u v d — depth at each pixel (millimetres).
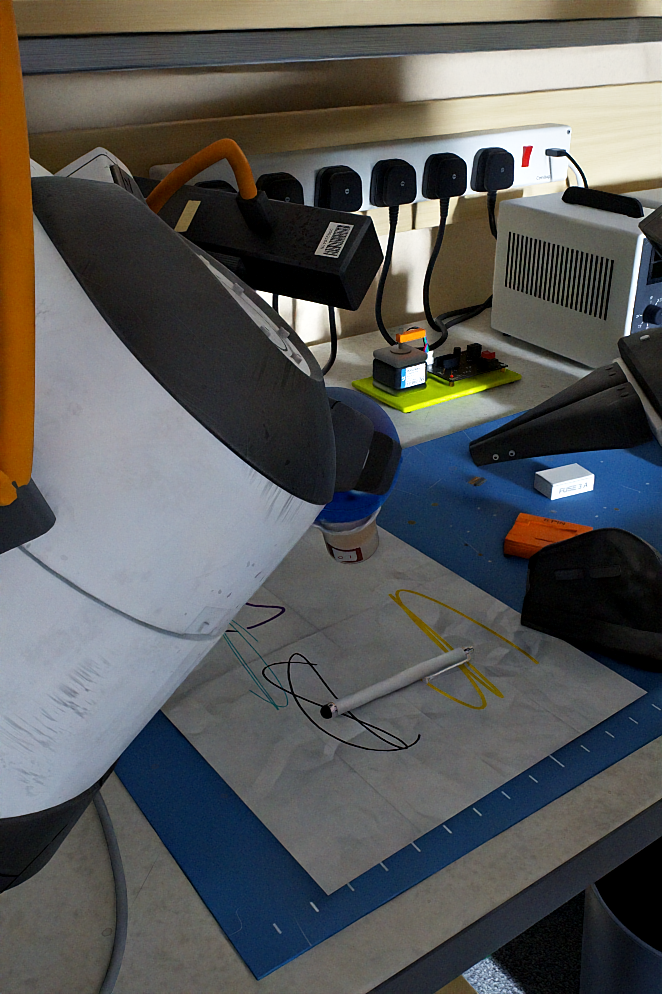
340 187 975
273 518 224
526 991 1378
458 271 1252
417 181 1061
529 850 472
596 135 1245
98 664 220
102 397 203
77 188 238
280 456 217
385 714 556
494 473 832
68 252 219
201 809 494
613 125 1255
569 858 469
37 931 433
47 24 571
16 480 194
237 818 489
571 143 1225
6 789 228
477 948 446
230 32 657
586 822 488
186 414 204
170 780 512
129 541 209
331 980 411
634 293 972
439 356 1026
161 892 451
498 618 639
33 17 565
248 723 549
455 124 1108
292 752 529
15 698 217
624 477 824
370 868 459
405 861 464
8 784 227
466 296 1277
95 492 205
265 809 492
